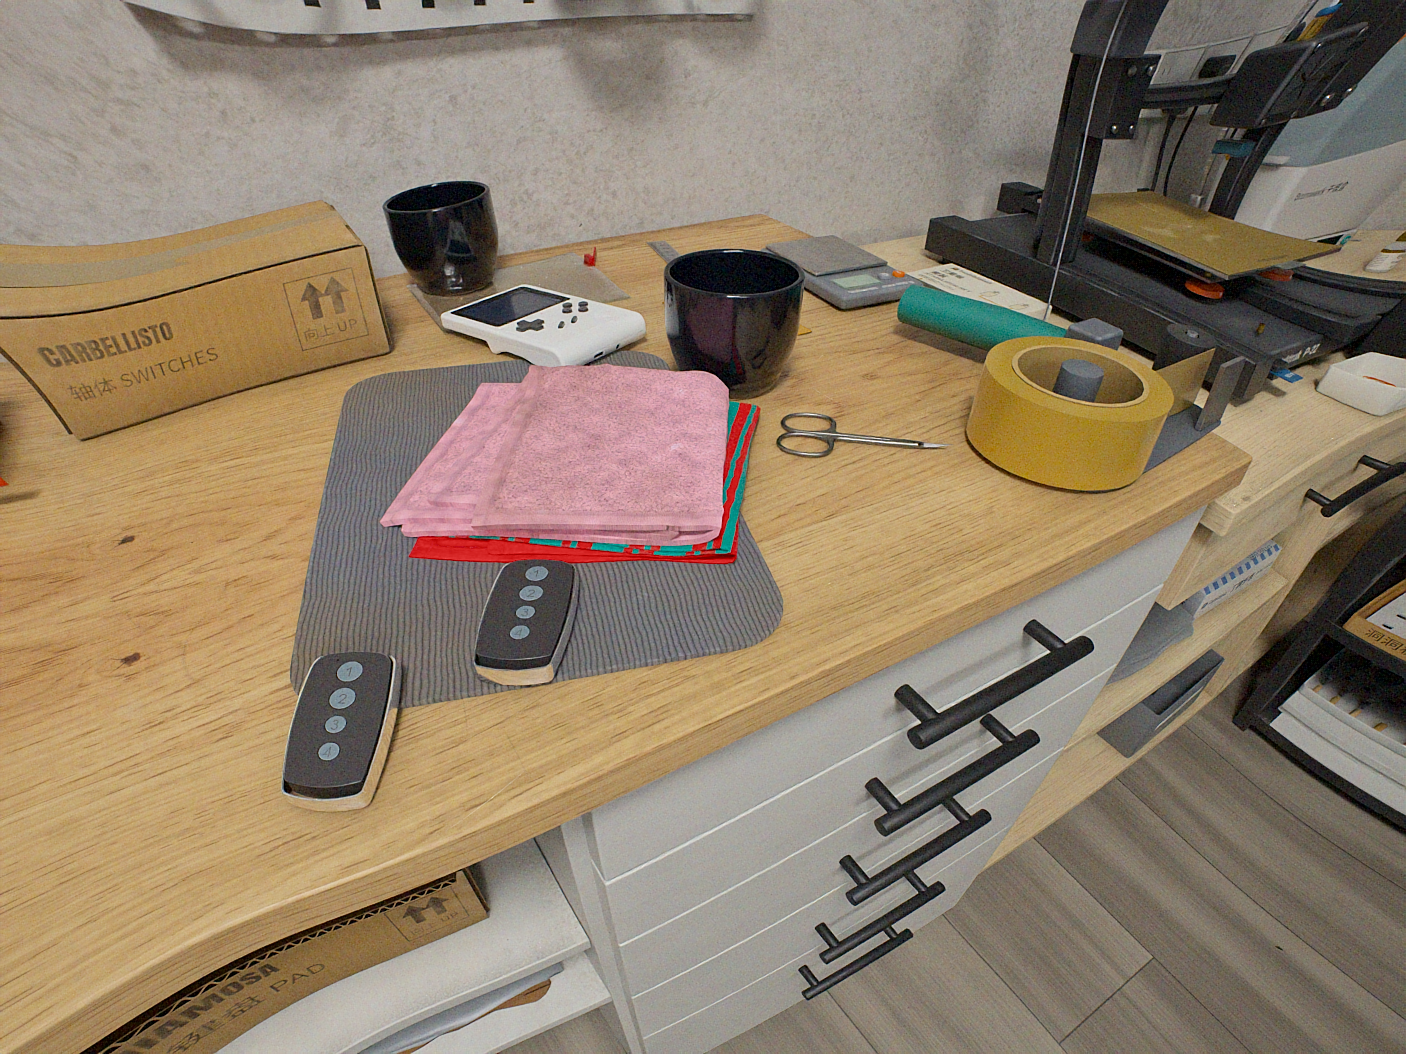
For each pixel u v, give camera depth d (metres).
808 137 0.799
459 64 0.583
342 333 0.506
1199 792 1.113
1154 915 0.958
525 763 0.279
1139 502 0.414
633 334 0.536
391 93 0.572
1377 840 1.054
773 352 0.463
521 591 0.328
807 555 0.373
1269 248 0.727
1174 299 0.704
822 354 0.547
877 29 0.748
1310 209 0.938
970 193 0.968
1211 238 0.736
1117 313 0.692
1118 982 0.889
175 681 0.301
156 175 0.521
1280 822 1.065
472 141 0.634
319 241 0.479
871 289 0.605
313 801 0.252
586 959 0.566
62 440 0.449
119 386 0.440
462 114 0.614
